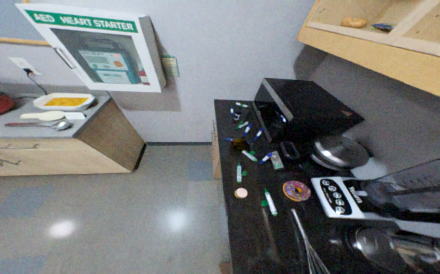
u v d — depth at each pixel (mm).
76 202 1195
